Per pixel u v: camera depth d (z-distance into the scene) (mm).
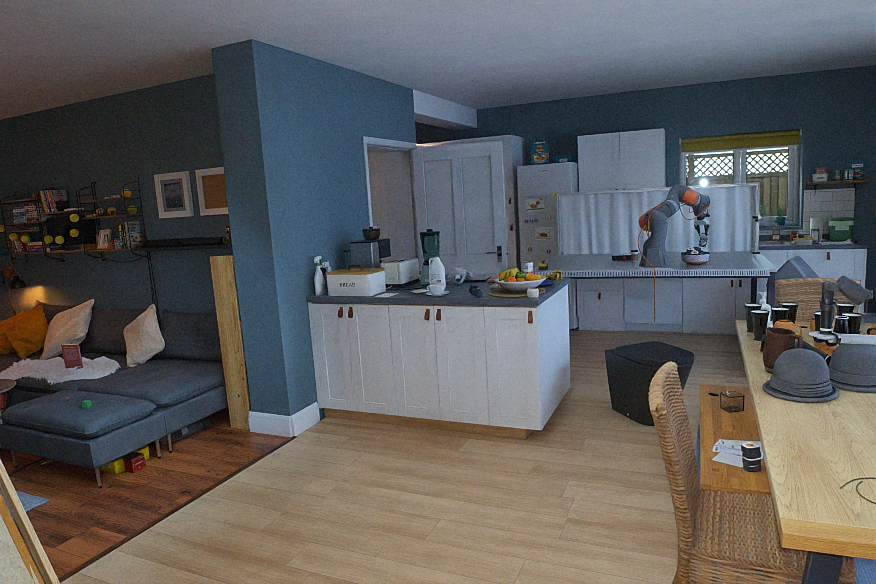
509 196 6681
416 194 5713
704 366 5030
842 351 2240
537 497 3037
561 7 3400
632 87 6268
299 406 4128
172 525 2959
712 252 5625
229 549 2721
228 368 4194
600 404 4302
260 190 3812
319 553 2654
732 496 2038
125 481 3487
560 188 6348
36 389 4358
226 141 3857
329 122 4420
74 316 4988
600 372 5058
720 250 5659
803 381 2126
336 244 4526
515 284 3635
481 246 5597
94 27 3175
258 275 3938
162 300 5113
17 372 4501
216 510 3091
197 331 4565
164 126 4767
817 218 5860
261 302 3967
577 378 4936
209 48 3780
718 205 5605
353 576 2473
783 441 1805
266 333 3995
